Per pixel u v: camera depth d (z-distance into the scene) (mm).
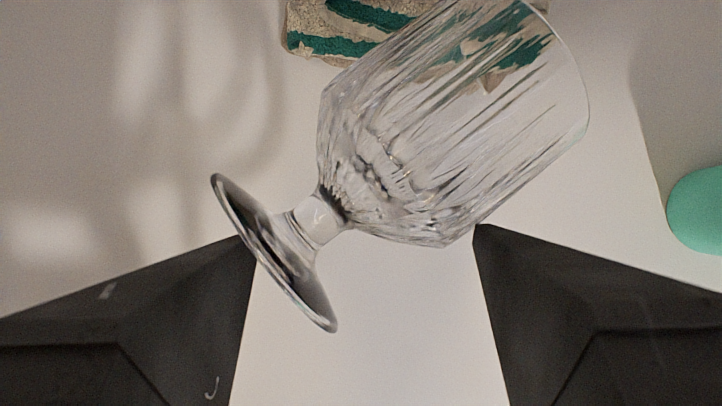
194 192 379
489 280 150
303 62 376
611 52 364
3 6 391
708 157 358
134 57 384
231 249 146
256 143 377
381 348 368
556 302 94
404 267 368
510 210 365
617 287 87
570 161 364
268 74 378
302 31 339
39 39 389
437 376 365
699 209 317
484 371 363
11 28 390
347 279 370
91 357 81
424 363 366
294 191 374
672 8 362
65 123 386
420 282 367
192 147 380
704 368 73
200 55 381
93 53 386
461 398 364
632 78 363
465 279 366
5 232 386
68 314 86
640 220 360
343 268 371
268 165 376
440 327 366
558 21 367
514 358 126
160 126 381
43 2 389
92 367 79
